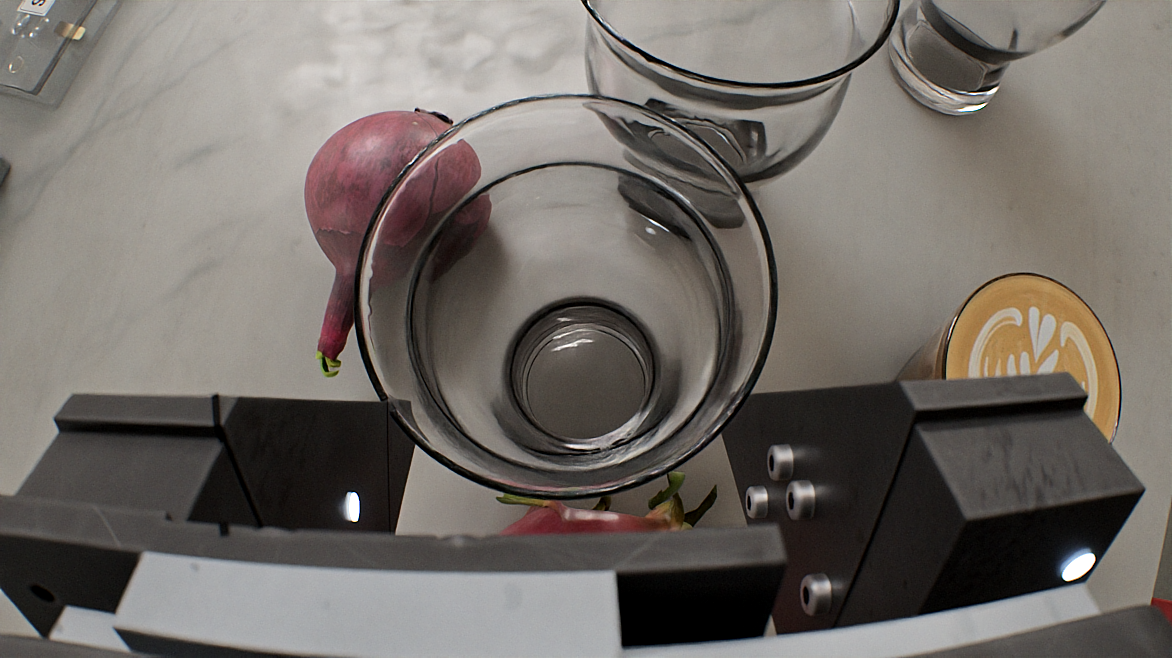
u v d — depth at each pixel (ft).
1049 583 0.217
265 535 0.176
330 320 0.836
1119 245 0.956
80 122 1.114
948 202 0.986
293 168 1.050
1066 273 0.948
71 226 1.054
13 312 1.019
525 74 1.070
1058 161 0.997
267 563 0.168
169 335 0.990
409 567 0.169
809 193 0.998
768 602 0.179
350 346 0.971
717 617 0.182
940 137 1.014
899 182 0.997
